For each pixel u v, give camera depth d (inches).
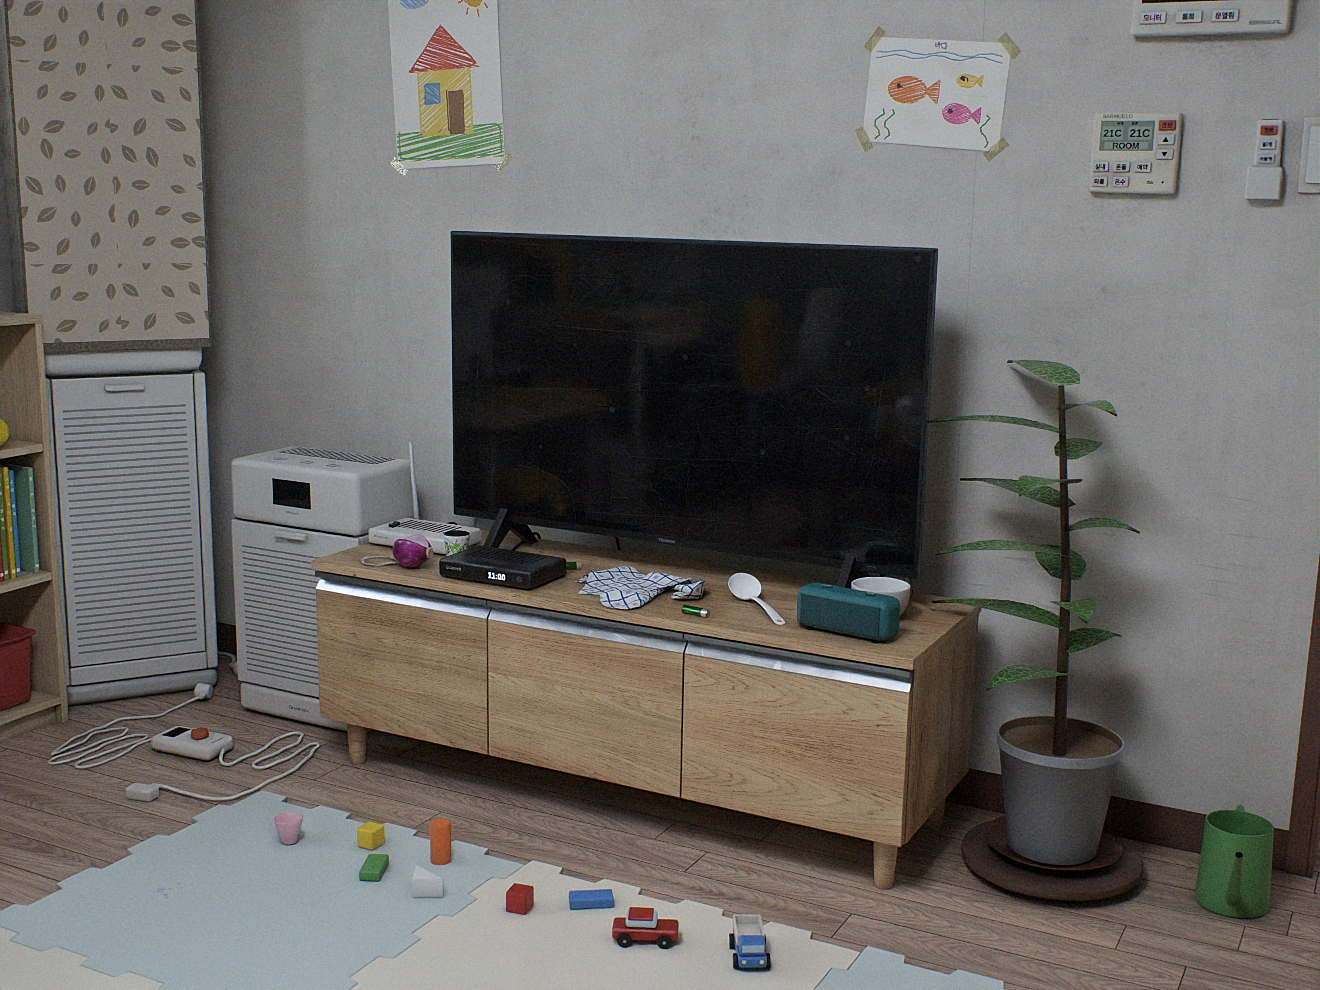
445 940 89.94
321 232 130.46
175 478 129.27
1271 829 95.95
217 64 132.54
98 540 127.34
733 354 104.97
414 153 124.43
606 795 112.62
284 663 125.34
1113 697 105.33
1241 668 100.94
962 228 104.46
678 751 101.64
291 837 102.11
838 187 108.10
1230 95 95.06
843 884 98.92
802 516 104.70
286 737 123.14
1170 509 101.27
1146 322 99.86
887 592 98.75
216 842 102.61
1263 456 97.94
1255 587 99.61
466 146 121.94
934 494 108.81
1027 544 97.81
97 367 124.76
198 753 117.41
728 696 99.08
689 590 105.37
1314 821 100.18
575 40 115.80
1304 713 99.27
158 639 131.27
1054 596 106.02
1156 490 101.48
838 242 108.83
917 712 94.98
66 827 105.47
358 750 117.54
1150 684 103.97
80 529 126.48
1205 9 93.85
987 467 106.63
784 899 96.70
